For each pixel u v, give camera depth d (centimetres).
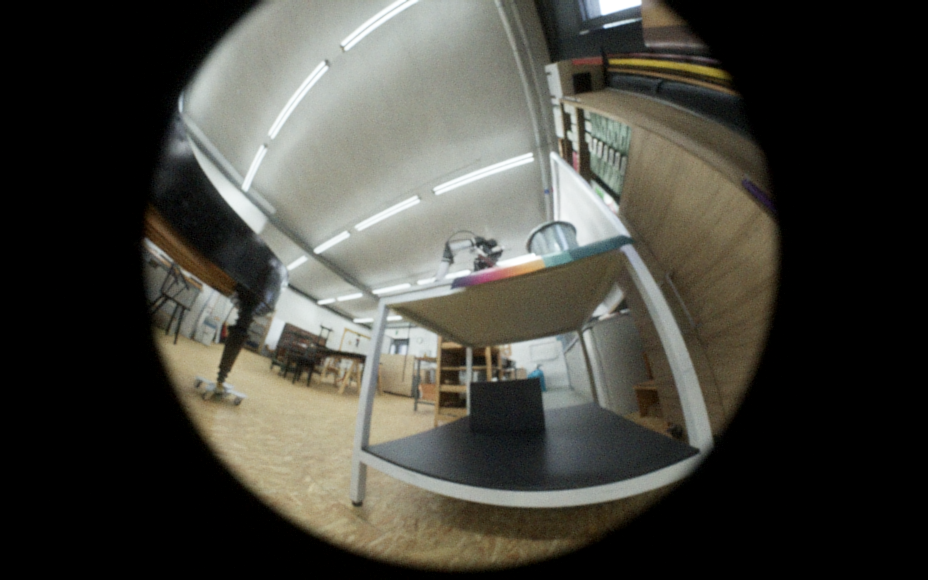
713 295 25.0
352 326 789.2
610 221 52.6
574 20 67.9
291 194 261.8
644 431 25.6
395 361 416.9
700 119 28.7
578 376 206.8
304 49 101.0
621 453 21.1
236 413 38.1
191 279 93.2
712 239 24.5
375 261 427.1
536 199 287.2
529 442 45.3
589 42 69.8
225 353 53.9
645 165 45.7
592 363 130.1
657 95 29.9
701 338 28.3
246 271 64.4
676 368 21.5
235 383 72.1
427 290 67.2
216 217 46.4
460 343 131.5
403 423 133.3
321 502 17.8
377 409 175.9
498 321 99.2
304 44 96.4
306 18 73.6
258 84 110.3
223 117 119.0
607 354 119.4
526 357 525.7
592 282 66.1
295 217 306.6
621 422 38.7
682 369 19.8
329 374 572.4
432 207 303.9
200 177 34.8
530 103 164.4
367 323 878.0
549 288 68.4
